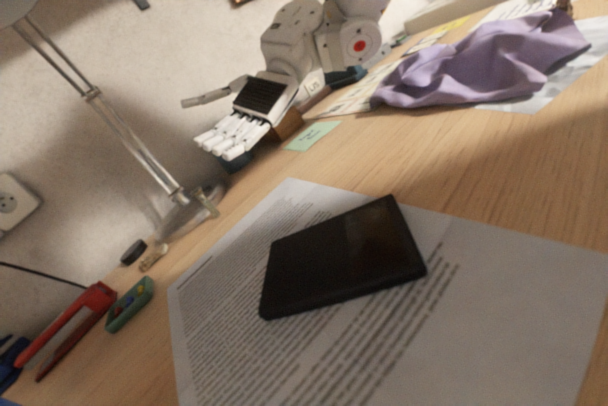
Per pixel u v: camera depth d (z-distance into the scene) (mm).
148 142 472
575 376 63
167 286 267
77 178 411
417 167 196
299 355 124
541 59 192
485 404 71
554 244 96
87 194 424
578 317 73
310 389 106
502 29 255
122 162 451
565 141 132
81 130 402
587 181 106
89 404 172
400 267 121
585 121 133
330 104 516
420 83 296
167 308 230
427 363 91
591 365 62
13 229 362
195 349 165
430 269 123
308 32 328
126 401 155
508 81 202
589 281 78
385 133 275
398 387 89
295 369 118
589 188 103
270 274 172
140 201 482
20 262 374
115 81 418
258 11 543
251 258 222
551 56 186
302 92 649
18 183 351
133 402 152
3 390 280
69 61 288
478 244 118
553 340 73
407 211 165
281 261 177
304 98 656
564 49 176
